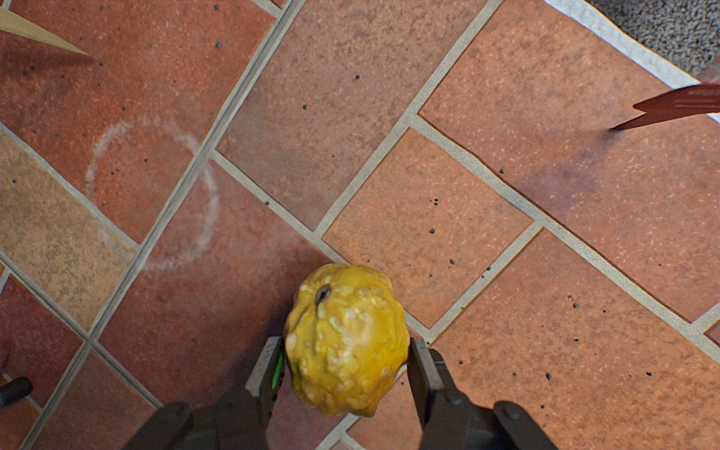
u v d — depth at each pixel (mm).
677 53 664
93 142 260
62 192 274
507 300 208
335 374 120
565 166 191
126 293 273
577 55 183
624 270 192
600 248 193
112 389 291
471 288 213
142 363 279
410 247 217
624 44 179
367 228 222
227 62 228
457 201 207
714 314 186
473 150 201
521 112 192
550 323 204
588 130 186
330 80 214
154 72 241
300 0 212
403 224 216
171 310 265
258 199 237
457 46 196
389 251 220
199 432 99
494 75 193
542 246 199
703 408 192
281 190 231
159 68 239
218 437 92
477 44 193
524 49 188
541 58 187
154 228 260
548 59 186
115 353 284
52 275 288
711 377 189
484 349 215
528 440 94
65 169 270
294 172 228
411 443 235
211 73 231
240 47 224
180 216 252
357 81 210
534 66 188
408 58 202
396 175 213
